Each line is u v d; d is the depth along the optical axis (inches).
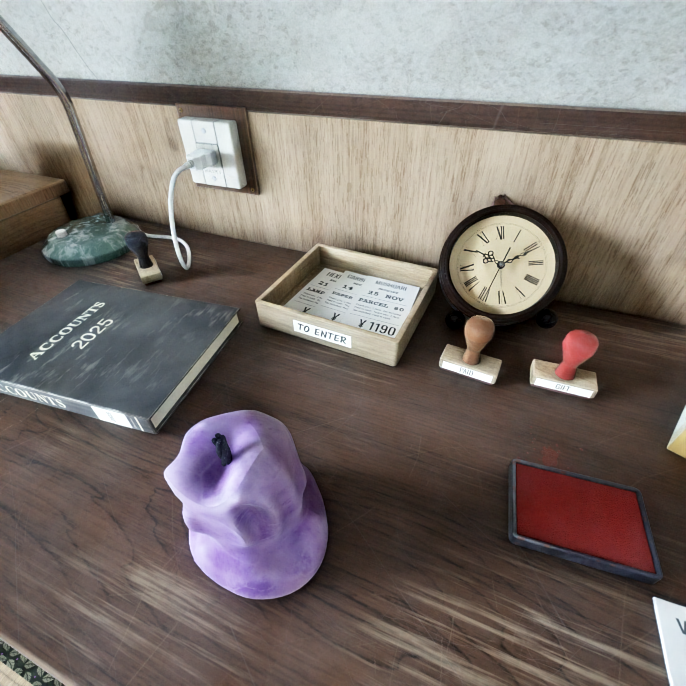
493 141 16.13
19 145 27.39
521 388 14.89
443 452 12.88
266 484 7.56
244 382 15.41
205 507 7.57
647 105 13.72
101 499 11.91
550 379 14.38
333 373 15.68
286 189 21.31
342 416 14.07
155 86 20.44
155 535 11.07
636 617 9.41
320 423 13.86
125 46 19.87
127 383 14.31
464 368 15.00
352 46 16.05
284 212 22.29
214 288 20.44
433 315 18.36
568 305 18.73
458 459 12.68
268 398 14.77
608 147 14.79
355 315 17.72
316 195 20.83
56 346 15.93
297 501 8.79
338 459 12.77
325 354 16.51
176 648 9.14
